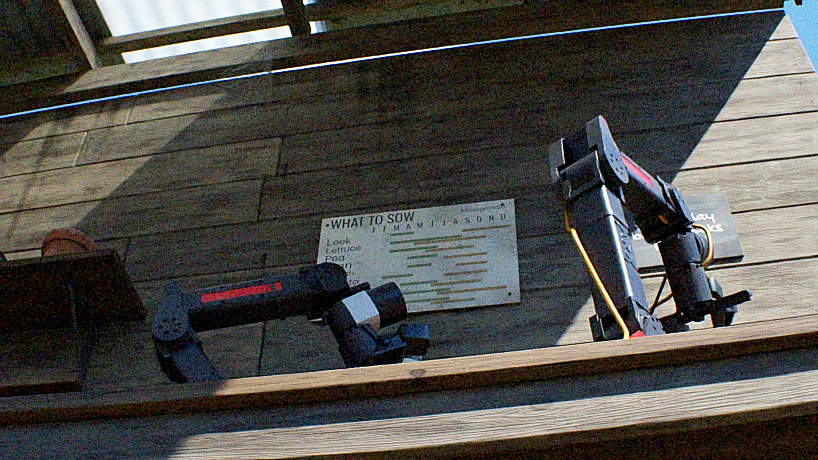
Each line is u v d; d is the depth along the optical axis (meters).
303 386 1.045
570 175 1.347
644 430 0.971
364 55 2.719
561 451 1.115
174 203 2.423
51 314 2.146
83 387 1.809
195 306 1.548
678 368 1.005
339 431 1.021
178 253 2.293
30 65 2.943
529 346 1.936
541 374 1.022
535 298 2.019
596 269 1.245
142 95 2.790
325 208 2.315
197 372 1.457
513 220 2.177
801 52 2.442
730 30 2.553
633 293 1.199
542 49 2.620
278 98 2.659
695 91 2.396
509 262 2.091
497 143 2.377
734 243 2.019
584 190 1.317
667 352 0.999
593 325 1.198
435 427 1.006
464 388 1.035
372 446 1.002
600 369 1.017
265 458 1.012
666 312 1.935
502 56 2.626
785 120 2.270
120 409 1.073
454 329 1.998
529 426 0.987
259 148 2.519
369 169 2.387
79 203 2.495
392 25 2.744
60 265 2.042
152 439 1.052
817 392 0.952
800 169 2.149
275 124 2.579
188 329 1.498
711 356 1.003
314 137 2.511
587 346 1.020
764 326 0.997
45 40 2.920
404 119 2.505
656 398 0.984
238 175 2.457
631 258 1.252
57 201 2.512
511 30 2.660
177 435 1.050
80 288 2.088
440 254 2.141
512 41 2.668
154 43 2.896
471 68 2.610
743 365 0.992
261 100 2.667
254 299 1.561
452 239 2.167
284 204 2.350
